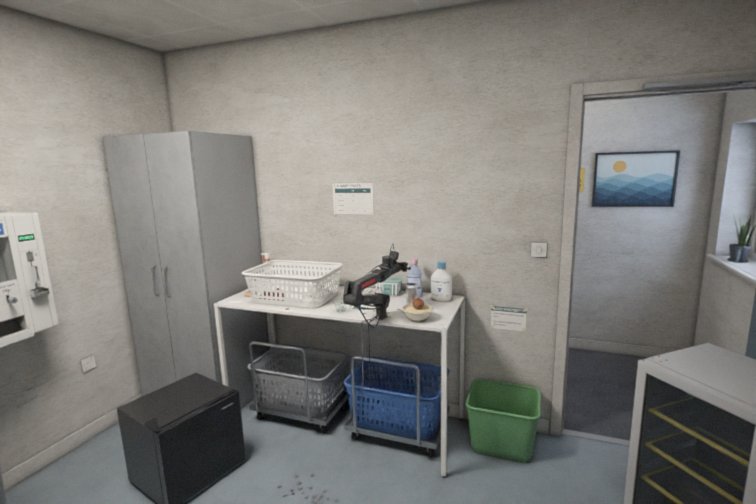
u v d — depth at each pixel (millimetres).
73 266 2617
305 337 3211
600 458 2449
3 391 2299
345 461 2481
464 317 2705
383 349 2992
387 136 2678
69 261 2594
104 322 2823
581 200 3640
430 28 2461
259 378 2937
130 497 2250
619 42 2154
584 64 2226
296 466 2451
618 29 2144
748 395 1526
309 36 2730
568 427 2743
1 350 2281
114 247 2866
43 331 2473
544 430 2681
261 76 2908
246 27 2658
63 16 2391
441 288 2581
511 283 2585
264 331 3274
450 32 2427
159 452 2043
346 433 2742
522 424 2353
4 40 2232
